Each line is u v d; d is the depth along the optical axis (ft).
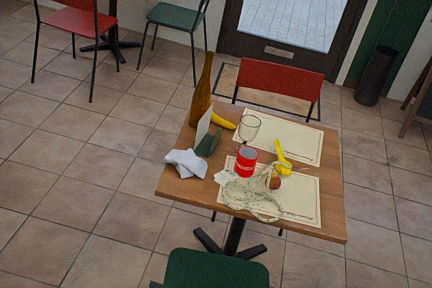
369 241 8.828
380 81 12.545
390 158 11.185
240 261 5.980
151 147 9.860
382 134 11.999
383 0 12.174
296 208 5.540
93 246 7.572
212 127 6.563
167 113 10.983
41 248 7.371
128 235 7.876
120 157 9.423
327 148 6.670
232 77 12.950
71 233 7.701
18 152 9.006
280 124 6.942
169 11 12.066
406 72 13.164
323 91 13.296
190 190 5.453
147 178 9.075
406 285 8.151
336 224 5.453
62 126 9.880
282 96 12.606
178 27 11.428
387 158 11.171
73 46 11.995
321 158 6.448
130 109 10.836
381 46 12.619
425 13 12.149
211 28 13.628
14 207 7.924
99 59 12.418
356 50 13.097
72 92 10.956
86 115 10.340
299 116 11.964
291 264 8.029
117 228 7.953
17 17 13.445
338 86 13.710
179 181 5.542
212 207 5.346
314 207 5.614
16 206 7.949
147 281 7.234
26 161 8.850
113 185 8.753
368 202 9.732
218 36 13.724
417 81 12.390
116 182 8.831
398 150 11.530
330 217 5.529
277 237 8.468
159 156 9.671
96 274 7.172
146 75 12.209
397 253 8.719
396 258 8.613
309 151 6.523
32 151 9.099
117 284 7.099
